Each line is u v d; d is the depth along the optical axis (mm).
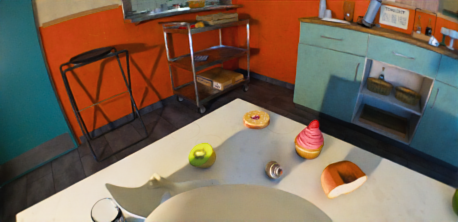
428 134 1054
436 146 1012
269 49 2436
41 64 1142
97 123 1697
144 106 2036
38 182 1127
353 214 268
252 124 500
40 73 1154
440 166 1033
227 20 1951
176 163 410
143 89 1970
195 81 1783
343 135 1579
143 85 1957
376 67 1578
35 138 1218
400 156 1248
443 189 244
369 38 1217
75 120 1524
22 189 1022
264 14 2283
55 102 1308
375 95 1383
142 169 393
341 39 1374
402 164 1172
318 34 1507
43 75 1177
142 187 327
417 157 1191
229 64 2771
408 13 1184
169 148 453
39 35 1088
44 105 1237
